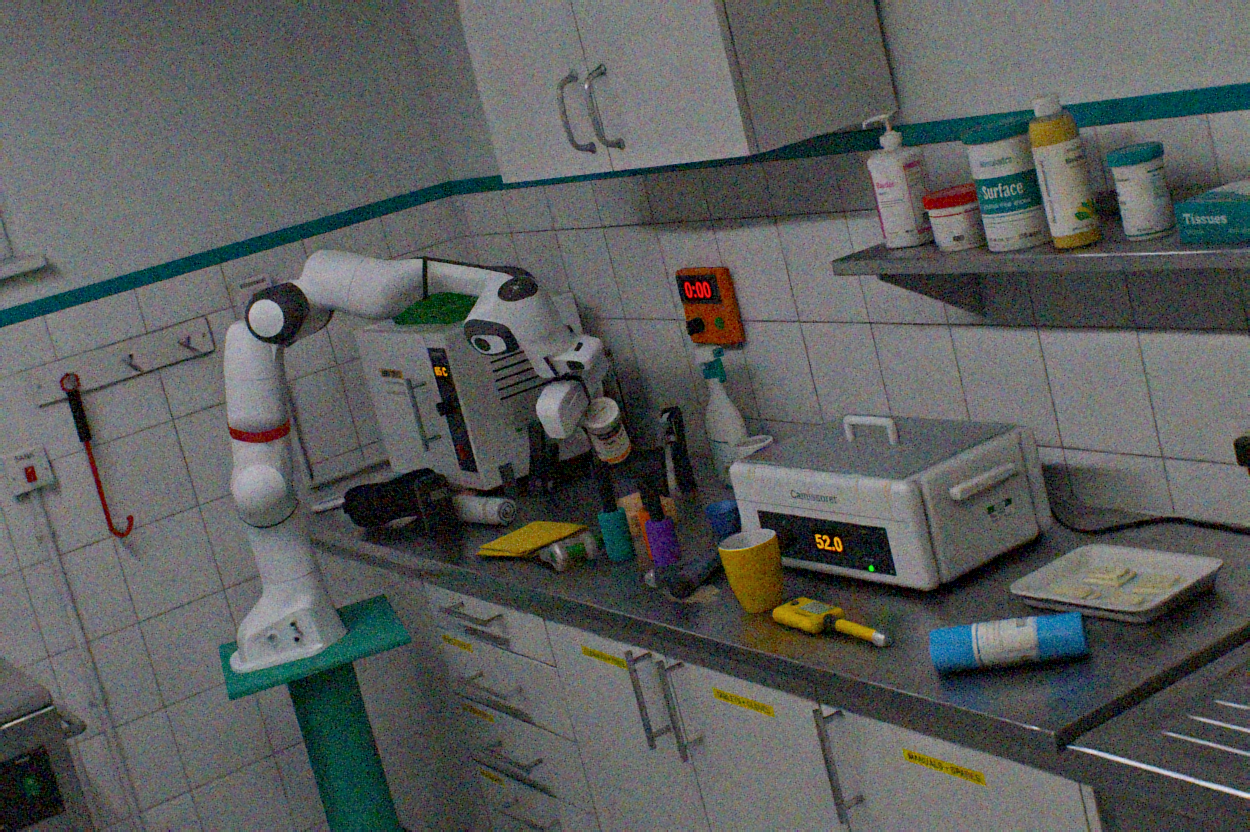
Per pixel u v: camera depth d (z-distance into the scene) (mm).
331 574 4108
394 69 4296
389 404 4078
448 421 3837
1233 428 2558
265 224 4142
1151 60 2506
